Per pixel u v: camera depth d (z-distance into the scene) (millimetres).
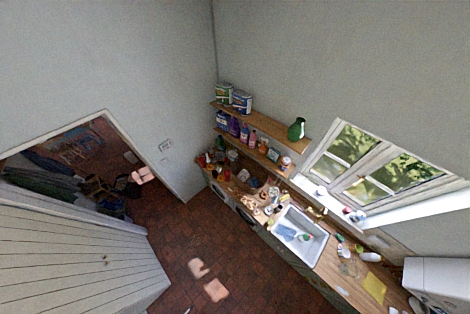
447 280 607
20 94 509
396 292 940
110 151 3373
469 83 351
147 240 1979
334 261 1129
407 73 449
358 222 1155
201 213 2345
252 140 1352
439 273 655
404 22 382
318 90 760
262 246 1997
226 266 1829
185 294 1604
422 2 332
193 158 1893
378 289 962
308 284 1649
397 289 952
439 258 699
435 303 643
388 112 567
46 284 592
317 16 544
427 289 658
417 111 487
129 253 1386
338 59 594
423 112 474
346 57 566
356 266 1083
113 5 562
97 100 751
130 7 608
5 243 552
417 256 818
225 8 819
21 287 506
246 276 1745
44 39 477
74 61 583
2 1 364
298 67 760
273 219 1309
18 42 434
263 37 785
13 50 435
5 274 489
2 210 620
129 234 1657
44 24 455
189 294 1605
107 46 641
